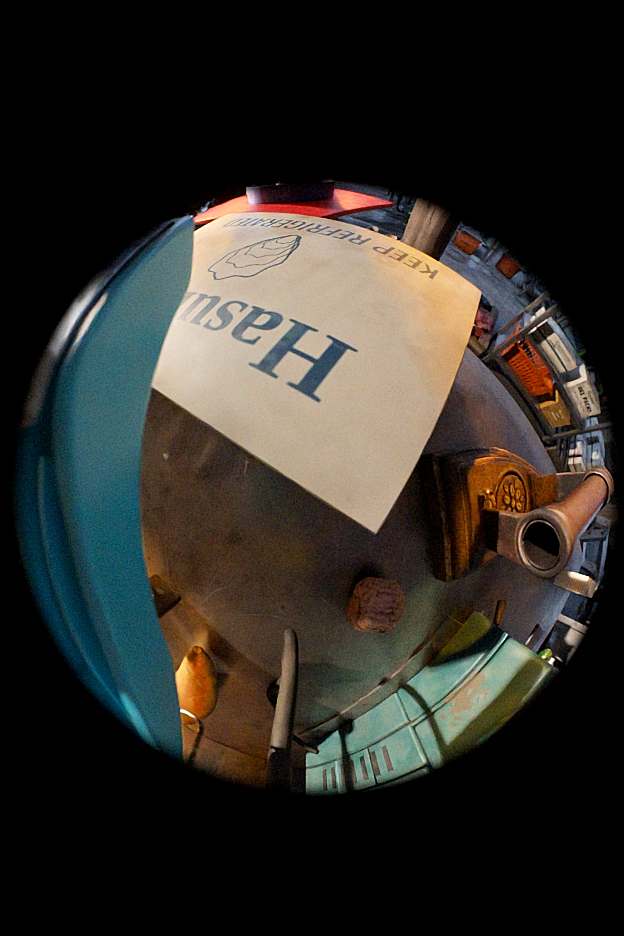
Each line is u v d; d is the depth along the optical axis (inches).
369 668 5.81
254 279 2.77
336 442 2.77
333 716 5.69
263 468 5.78
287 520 5.79
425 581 5.88
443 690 4.05
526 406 42.53
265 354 2.76
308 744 5.31
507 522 2.90
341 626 5.80
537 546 2.37
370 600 4.43
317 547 5.80
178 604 5.65
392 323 2.82
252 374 2.75
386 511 2.78
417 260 2.89
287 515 5.79
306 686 5.74
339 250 2.83
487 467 4.55
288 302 2.78
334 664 5.78
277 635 5.74
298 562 5.78
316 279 2.80
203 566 5.70
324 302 2.80
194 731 5.40
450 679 4.22
